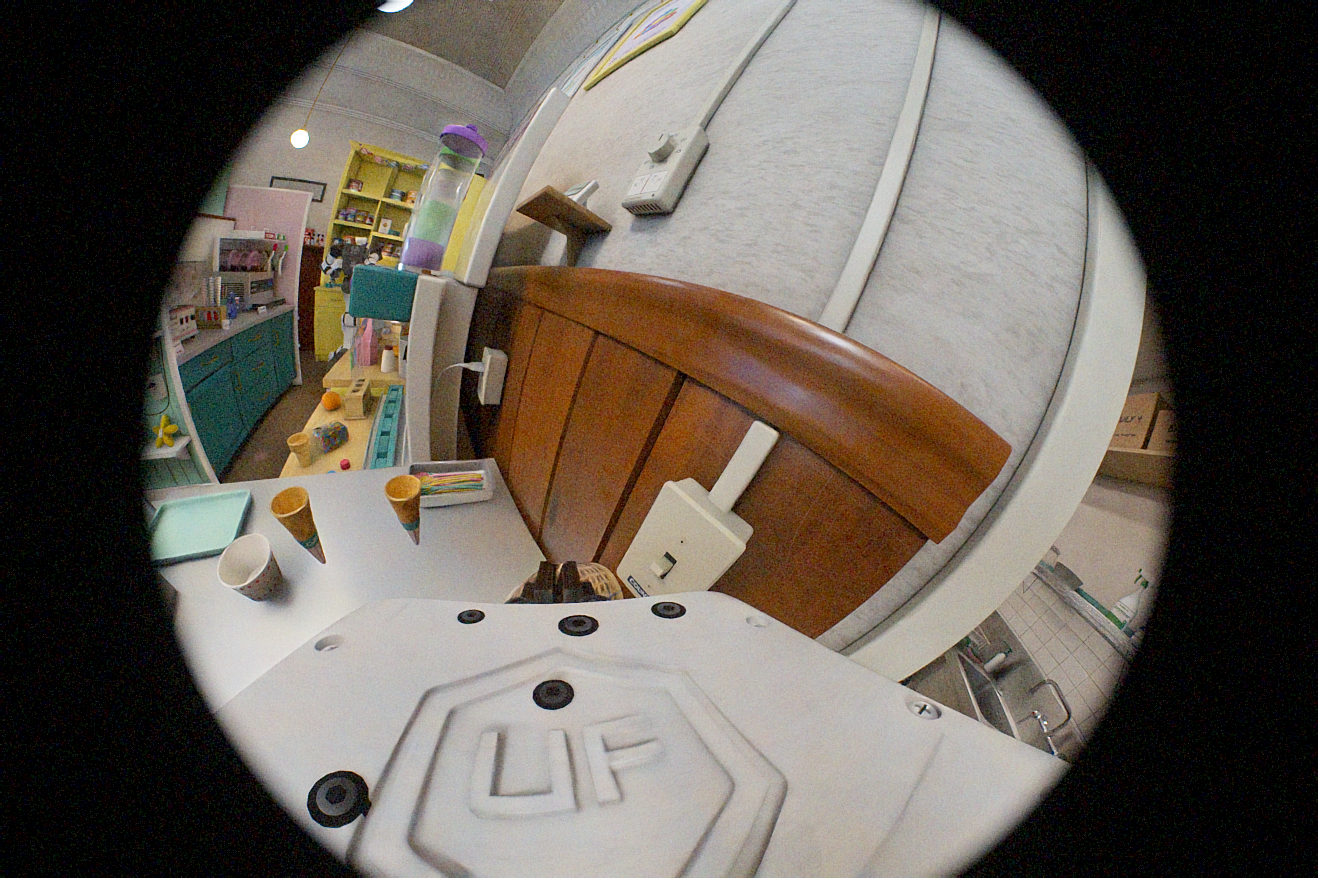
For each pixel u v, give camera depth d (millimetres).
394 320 254
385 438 417
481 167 1603
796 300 156
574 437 306
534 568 358
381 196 928
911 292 101
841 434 126
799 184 130
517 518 428
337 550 172
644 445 234
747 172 154
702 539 150
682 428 206
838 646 142
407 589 211
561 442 333
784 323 136
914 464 99
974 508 85
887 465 109
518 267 425
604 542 292
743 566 176
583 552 317
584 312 271
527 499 426
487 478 461
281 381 643
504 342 492
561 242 367
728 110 142
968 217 54
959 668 368
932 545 104
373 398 546
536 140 214
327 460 304
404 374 653
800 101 94
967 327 80
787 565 154
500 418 508
